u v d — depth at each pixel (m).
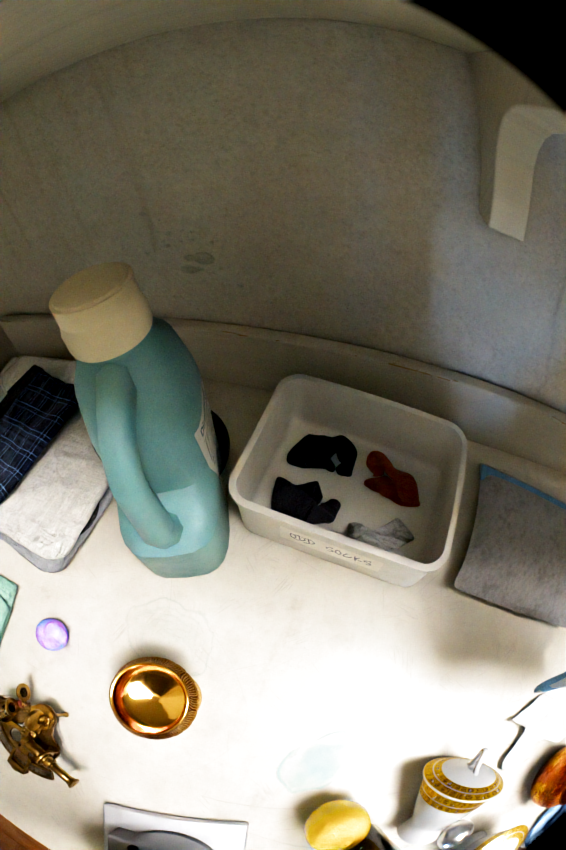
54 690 0.337
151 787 0.265
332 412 0.409
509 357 0.285
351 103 0.162
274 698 0.301
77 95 0.209
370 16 0.051
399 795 0.206
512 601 0.260
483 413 0.342
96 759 0.288
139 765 0.281
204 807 0.246
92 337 0.220
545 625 0.246
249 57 0.149
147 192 0.313
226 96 0.194
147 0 0.052
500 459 0.365
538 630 0.248
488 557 0.283
